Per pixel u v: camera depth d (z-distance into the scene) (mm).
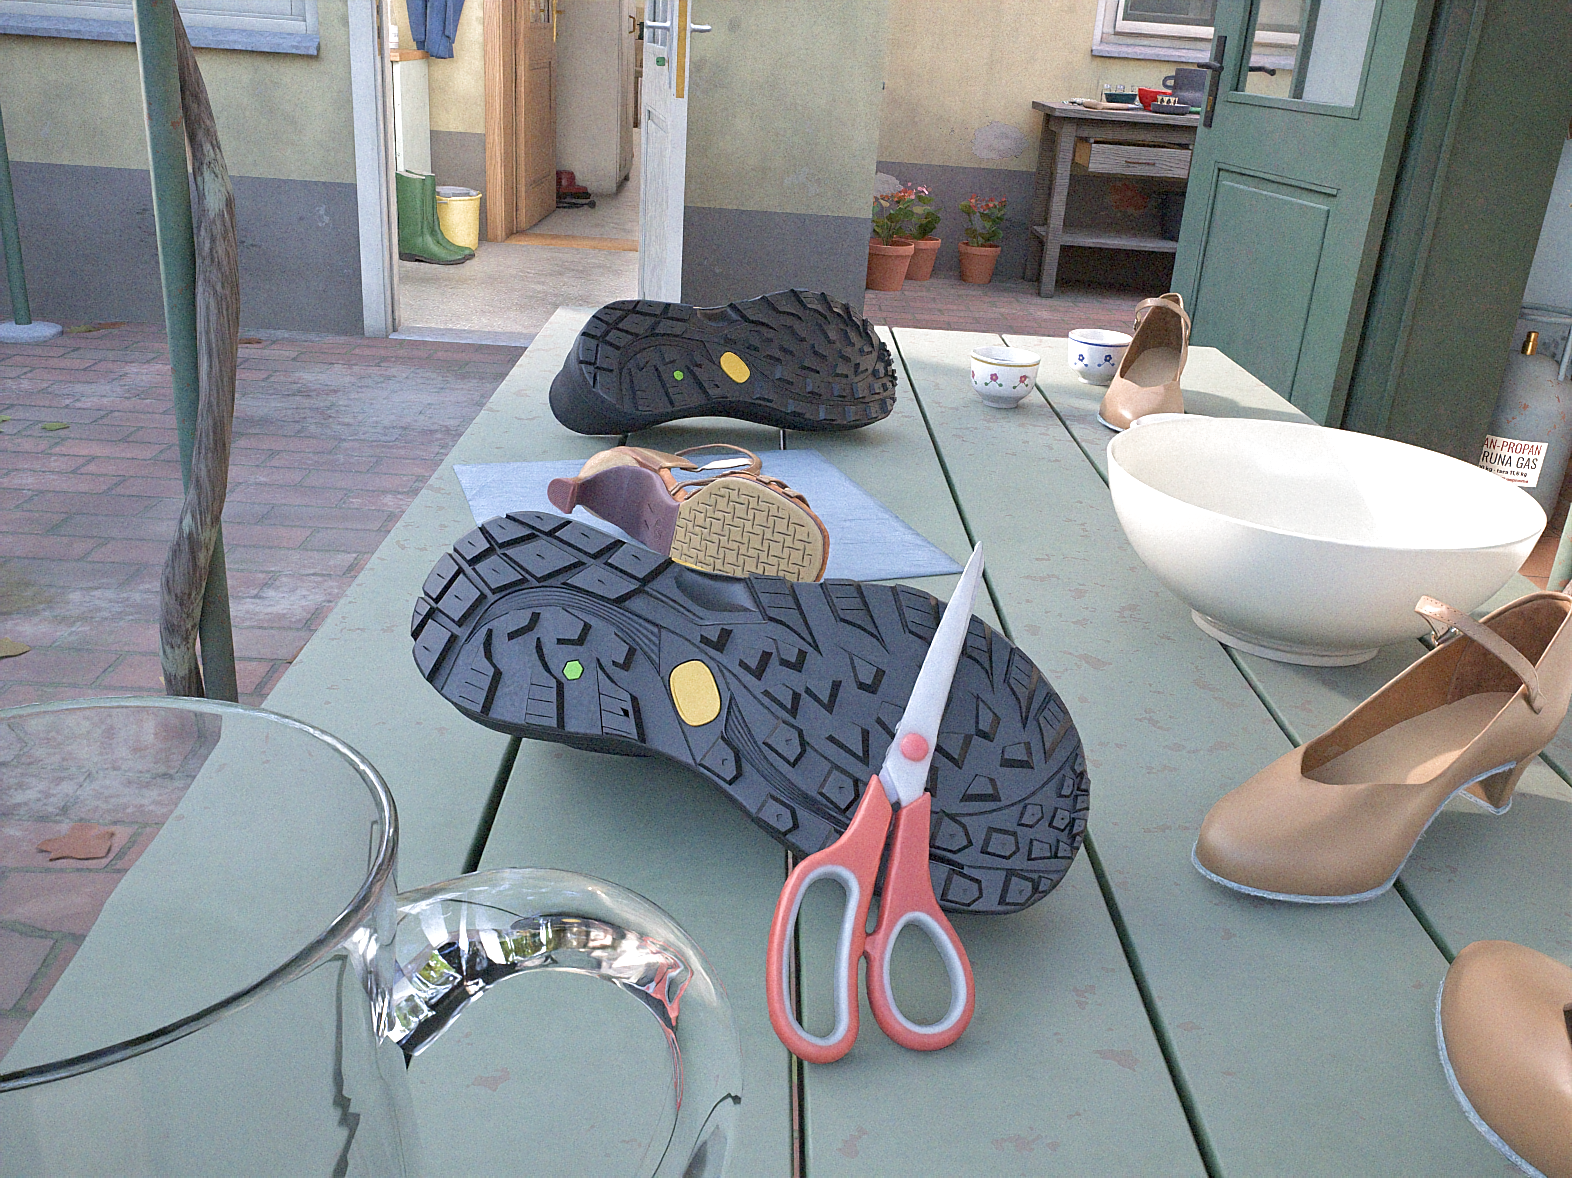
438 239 6094
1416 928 570
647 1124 440
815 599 568
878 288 6107
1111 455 831
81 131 4387
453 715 683
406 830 586
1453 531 866
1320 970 539
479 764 641
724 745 548
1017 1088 467
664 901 551
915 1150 438
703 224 4528
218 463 1931
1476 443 3140
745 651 559
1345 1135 457
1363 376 3089
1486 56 2824
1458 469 874
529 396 1246
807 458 1120
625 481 890
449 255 5970
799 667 557
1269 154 3333
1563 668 643
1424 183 2919
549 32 7198
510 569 587
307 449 3460
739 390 1113
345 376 4138
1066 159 5998
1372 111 2932
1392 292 3006
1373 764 655
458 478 1015
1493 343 3053
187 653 2064
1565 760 719
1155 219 6650
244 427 3596
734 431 1185
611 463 890
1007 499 1063
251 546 2839
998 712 543
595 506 891
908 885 494
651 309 1082
